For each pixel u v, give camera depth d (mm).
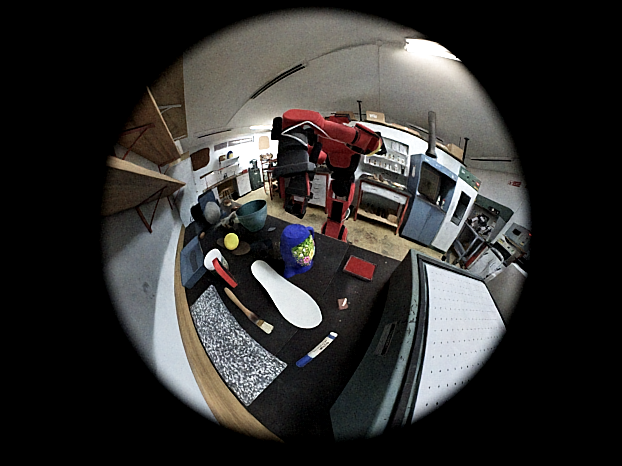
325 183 1973
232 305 192
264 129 2979
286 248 268
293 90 726
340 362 87
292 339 149
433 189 1057
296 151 241
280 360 88
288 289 268
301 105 1426
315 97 1045
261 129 2856
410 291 116
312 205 2635
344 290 268
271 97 821
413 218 1322
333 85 578
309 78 421
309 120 199
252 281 279
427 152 737
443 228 919
